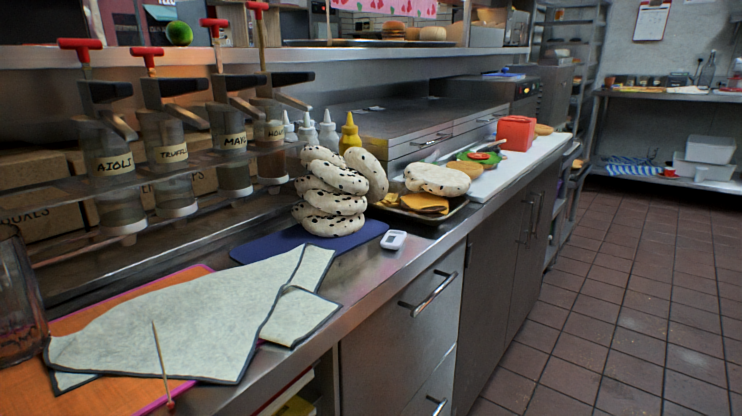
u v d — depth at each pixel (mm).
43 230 773
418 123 1267
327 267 672
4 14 5003
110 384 441
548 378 1681
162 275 656
